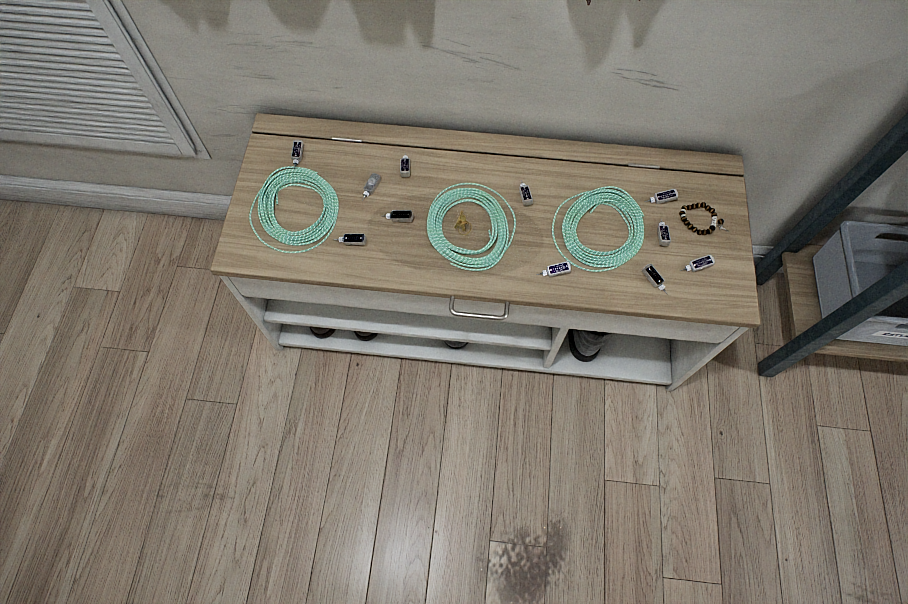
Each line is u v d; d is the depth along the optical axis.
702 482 1.421
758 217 1.448
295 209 1.173
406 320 1.383
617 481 1.423
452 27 1.040
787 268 1.449
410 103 1.221
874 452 1.453
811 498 1.407
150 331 1.571
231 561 1.347
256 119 1.263
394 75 1.156
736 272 1.121
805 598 1.322
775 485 1.419
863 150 1.206
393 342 1.508
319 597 1.318
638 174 1.210
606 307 1.091
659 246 1.143
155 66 1.198
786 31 0.978
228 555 1.352
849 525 1.383
